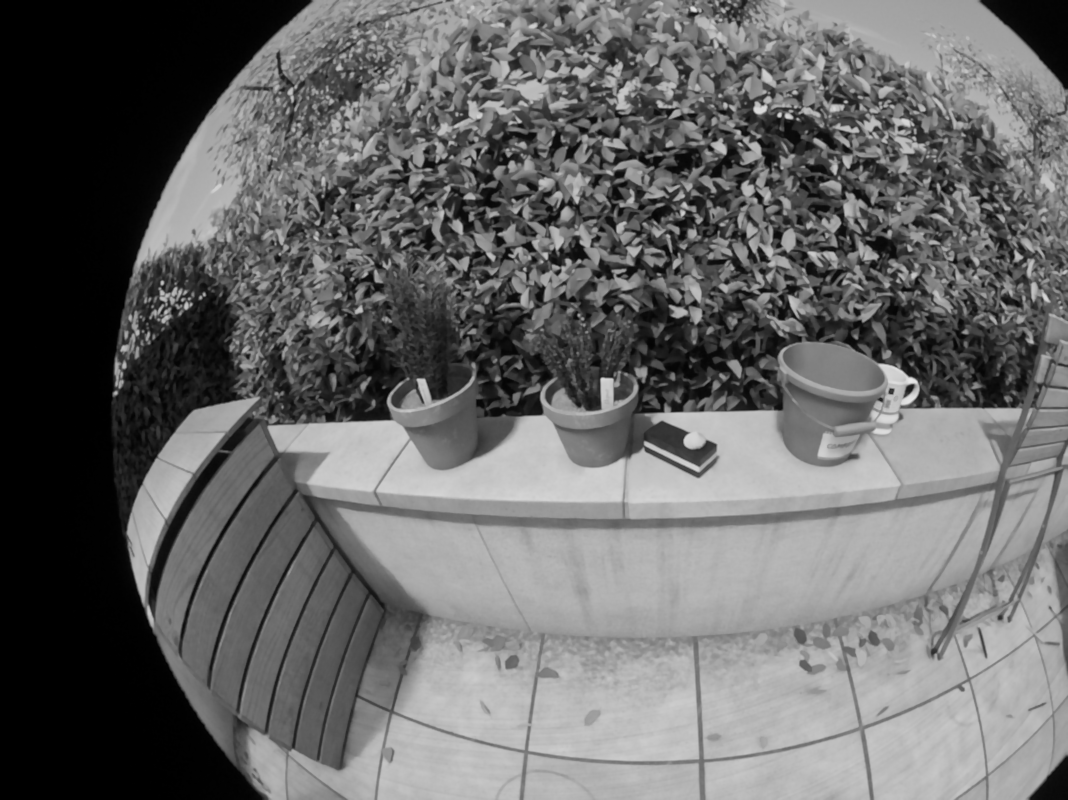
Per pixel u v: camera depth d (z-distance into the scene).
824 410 0.579
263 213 0.612
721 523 0.683
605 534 0.700
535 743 0.662
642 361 1.069
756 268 0.931
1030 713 0.351
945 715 0.548
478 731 0.666
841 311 0.856
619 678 0.835
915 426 0.746
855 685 0.732
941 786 0.346
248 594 0.390
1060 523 0.835
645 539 0.706
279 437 0.794
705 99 0.619
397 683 0.733
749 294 1.010
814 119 0.631
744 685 0.796
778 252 0.889
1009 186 0.610
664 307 0.945
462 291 0.937
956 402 1.004
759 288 1.000
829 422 0.589
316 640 0.577
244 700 0.213
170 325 0.471
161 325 0.364
